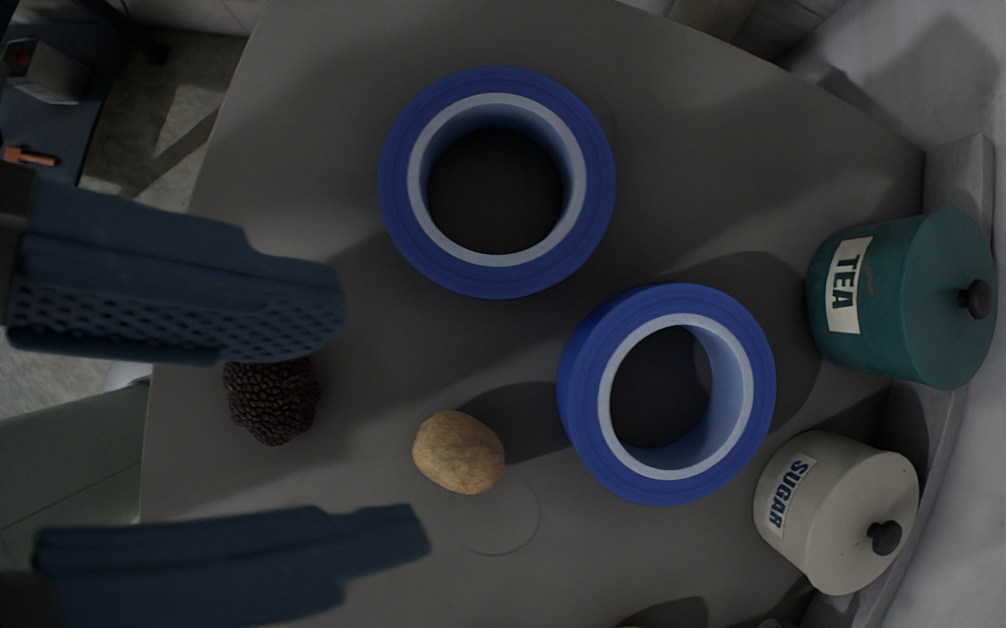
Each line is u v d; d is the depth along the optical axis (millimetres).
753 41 687
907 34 377
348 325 304
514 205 310
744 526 316
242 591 57
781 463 300
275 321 102
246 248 91
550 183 311
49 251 56
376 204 306
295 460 302
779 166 319
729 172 317
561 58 312
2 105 955
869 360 261
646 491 267
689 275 315
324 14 305
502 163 310
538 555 309
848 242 281
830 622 284
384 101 306
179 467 297
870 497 235
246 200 302
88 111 977
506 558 308
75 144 974
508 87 264
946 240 214
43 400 1138
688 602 314
